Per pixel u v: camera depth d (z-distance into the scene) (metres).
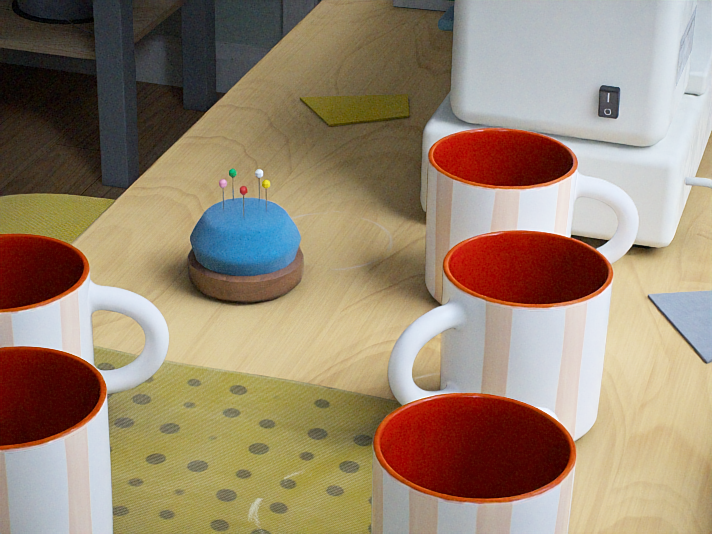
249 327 1.010
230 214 1.032
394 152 1.232
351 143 1.245
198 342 0.994
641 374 0.972
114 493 0.861
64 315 0.861
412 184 1.186
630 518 0.852
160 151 3.090
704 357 0.986
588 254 0.913
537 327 0.860
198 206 1.150
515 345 0.866
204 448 0.898
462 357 0.886
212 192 1.169
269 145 1.239
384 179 1.192
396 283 1.061
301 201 1.159
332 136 1.255
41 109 3.248
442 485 0.799
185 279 1.060
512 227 0.989
